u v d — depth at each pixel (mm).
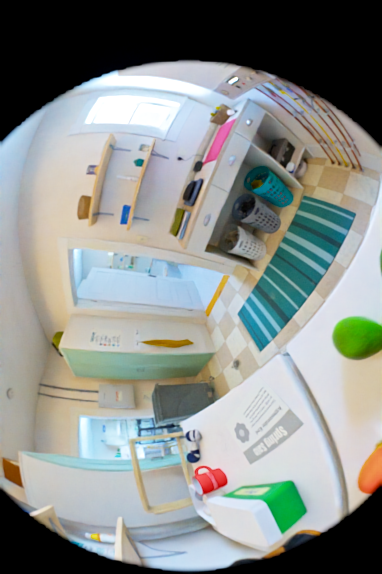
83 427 3130
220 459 349
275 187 882
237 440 309
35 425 1020
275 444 208
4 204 373
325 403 151
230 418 355
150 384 2352
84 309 1754
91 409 1654
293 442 176
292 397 212
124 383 2196
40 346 1649
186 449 2697
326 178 577
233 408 355
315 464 113
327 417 138
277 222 1217
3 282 743
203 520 279
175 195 1158
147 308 2147
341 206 563
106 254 3482
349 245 598
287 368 241
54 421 1249
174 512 380
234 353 1781
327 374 162
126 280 2365
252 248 1308
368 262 104
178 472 631
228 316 1965
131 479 512
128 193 1034
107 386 1963
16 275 958
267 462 206
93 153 629
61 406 1467
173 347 1897
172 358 1958
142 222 1274
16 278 968
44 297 1435
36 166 411
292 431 187
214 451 387
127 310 1992
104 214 1068
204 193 846
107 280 2212
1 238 539
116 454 3436
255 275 1548
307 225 909
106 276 2258
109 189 950
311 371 190
